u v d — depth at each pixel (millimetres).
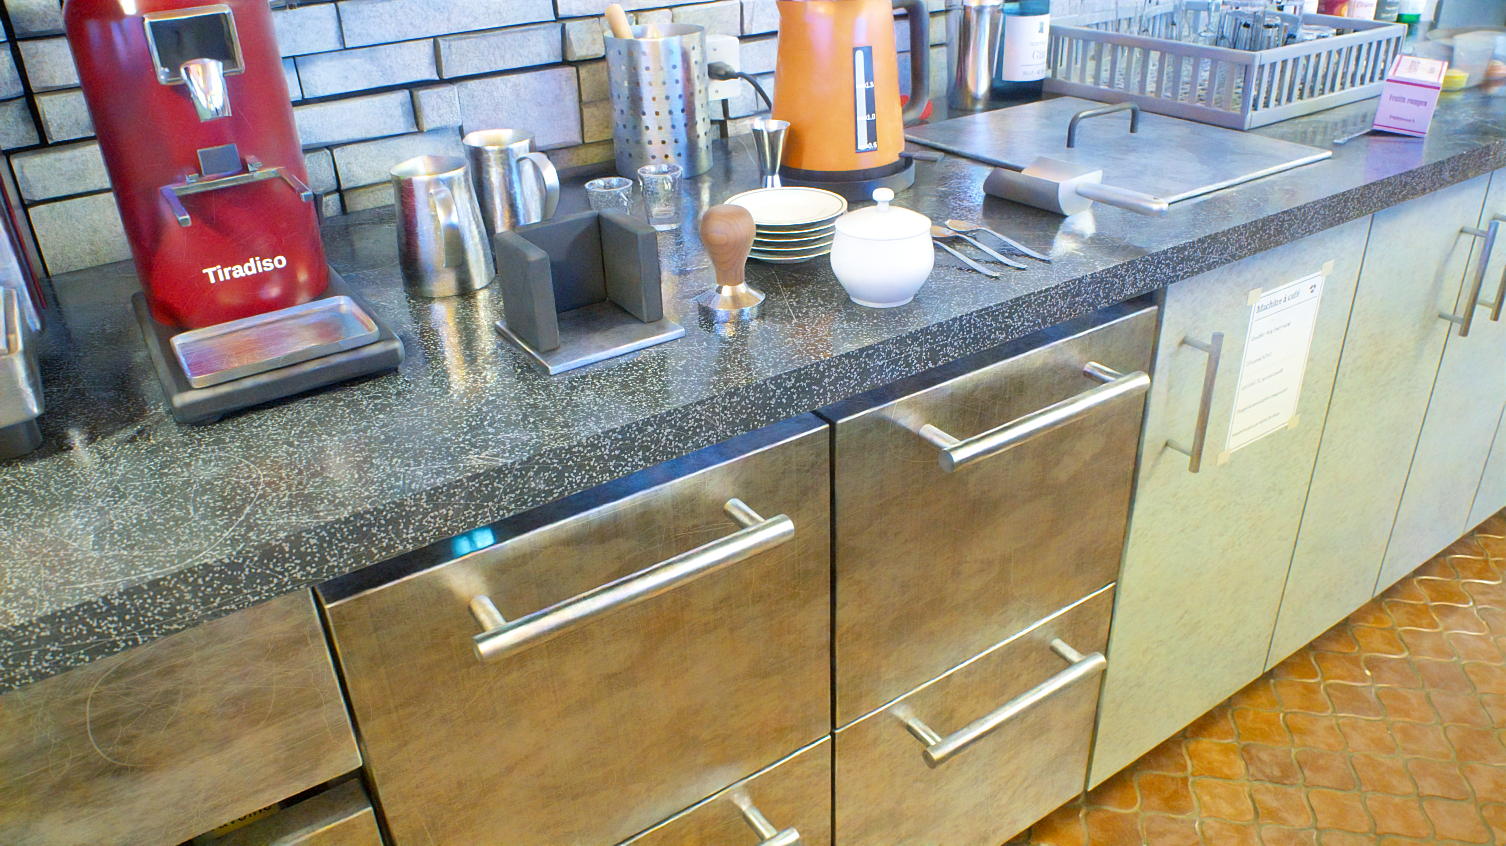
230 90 797
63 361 888
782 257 994
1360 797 1554
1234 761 1628
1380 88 1580
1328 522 1566
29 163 1041
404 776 808
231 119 804
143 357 888
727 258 886
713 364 831
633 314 901
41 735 637
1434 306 1495
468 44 1242
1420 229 1383
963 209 1152
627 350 853
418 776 815
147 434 764
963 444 946
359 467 711
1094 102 1556
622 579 790
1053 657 1273
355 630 737
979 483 1063
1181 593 1386
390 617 749
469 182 969
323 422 770
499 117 1303
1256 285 1205
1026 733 1307
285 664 712
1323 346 1351
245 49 799
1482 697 1719
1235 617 1508
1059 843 1510
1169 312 1128
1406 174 1236
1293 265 1235
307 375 794
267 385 780
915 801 1225
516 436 741
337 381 811
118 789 678
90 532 652
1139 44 1507
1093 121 1453
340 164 1218
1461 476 1816
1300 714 1707
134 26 750
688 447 789
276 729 727
